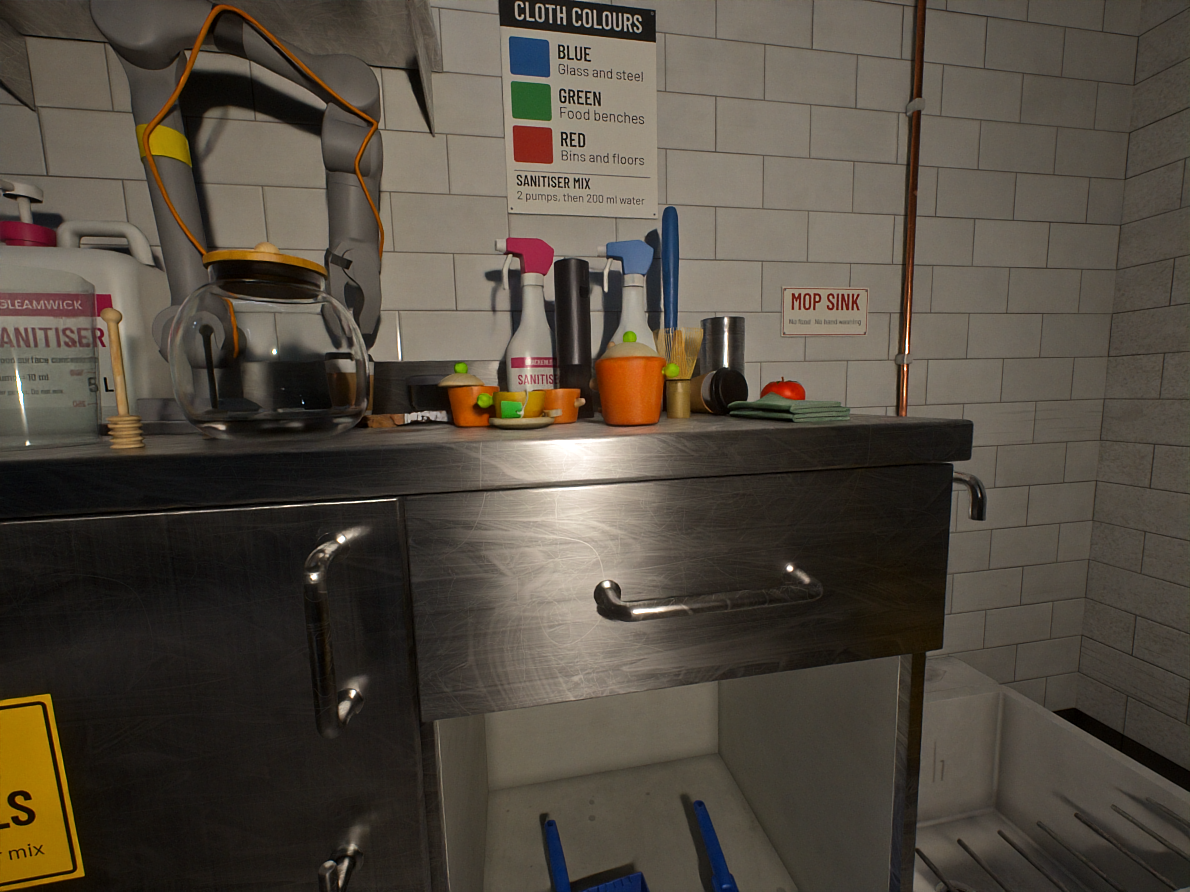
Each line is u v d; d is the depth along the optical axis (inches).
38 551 13.23
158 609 13.93
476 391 20.31
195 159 30.11
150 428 21.60
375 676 15.27
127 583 13.71
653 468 15.70
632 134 34.38
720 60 35.30
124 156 29.44
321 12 26.69
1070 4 39.98
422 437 16.27
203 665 14.31
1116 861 32.11
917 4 37.57
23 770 13.73
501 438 15.08
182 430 21.55
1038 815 36.90
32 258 22.99
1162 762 42.06
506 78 32.49
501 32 32.14
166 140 22.18
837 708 24.96
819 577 17.82
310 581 12.86
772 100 36.32
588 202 34.34
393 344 33.36
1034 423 43.92
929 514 18.40
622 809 35.51
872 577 18.24
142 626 13.90
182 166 22.76
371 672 15.23
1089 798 33.53
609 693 16.79
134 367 24.42
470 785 26.03
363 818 15.69
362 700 15.19
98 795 14.18
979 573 44.64
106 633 13.75
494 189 33.46
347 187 25.38
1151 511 42.07
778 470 16.56
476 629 15.69
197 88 29.73
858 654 18.51
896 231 39.35
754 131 36.33
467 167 32.99
